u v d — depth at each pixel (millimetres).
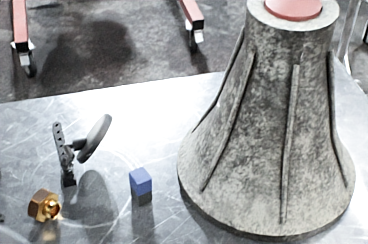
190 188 684
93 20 2579
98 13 2624
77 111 815
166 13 2628
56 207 665
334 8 557
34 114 809
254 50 568
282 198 626
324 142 629
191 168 692
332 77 590
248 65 576
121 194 699
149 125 793
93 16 2605
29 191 701
